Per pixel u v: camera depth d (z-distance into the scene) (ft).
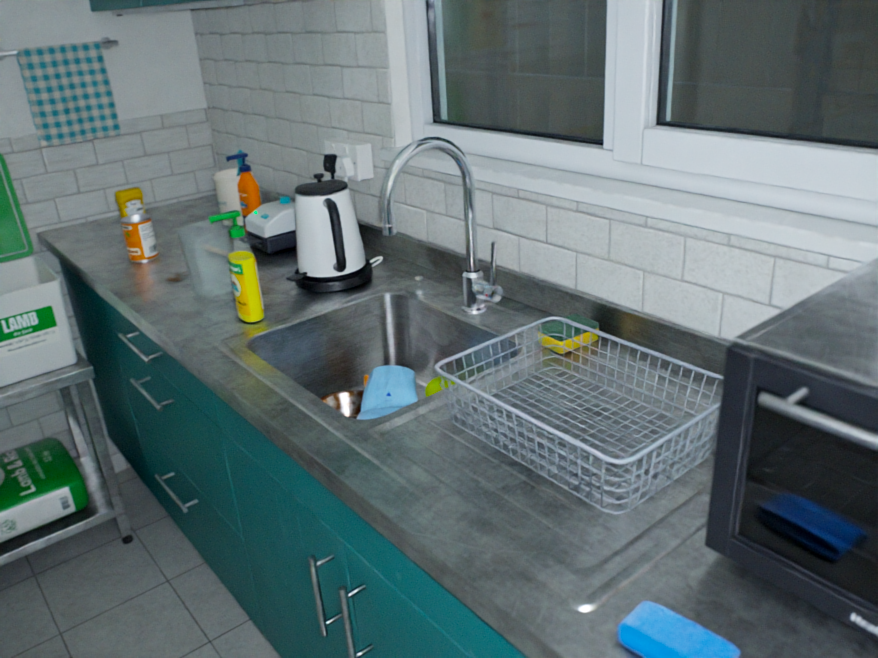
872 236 3.200
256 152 7.639
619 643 2.409
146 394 5.821
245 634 6.437
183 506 6.033
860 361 2.193
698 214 3.729
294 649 5.213
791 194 3.576
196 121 8.237
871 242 3.132
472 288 4.865
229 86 7.685
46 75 7.004
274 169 7.448
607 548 2.839
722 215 3.631
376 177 6.045
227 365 4.460
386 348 5.503
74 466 7.353
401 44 5.512
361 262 5.580
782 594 2.553
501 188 4.923
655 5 3.829
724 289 3.834
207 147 8.396
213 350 4.667
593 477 3.223
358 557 3.782
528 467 3.351
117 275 6.126
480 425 3.684
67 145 7.491
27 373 6.612
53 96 7.080
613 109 4.237
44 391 6.589
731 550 2.599
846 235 3.232
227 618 6.618
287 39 6.485
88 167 7.676
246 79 7.327
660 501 3.074
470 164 5.005
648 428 3.581
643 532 2.897
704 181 3.923
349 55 5.827
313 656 4.910
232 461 5.002
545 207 4.669
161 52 7.815
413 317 5.307
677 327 4.104
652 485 3.175
